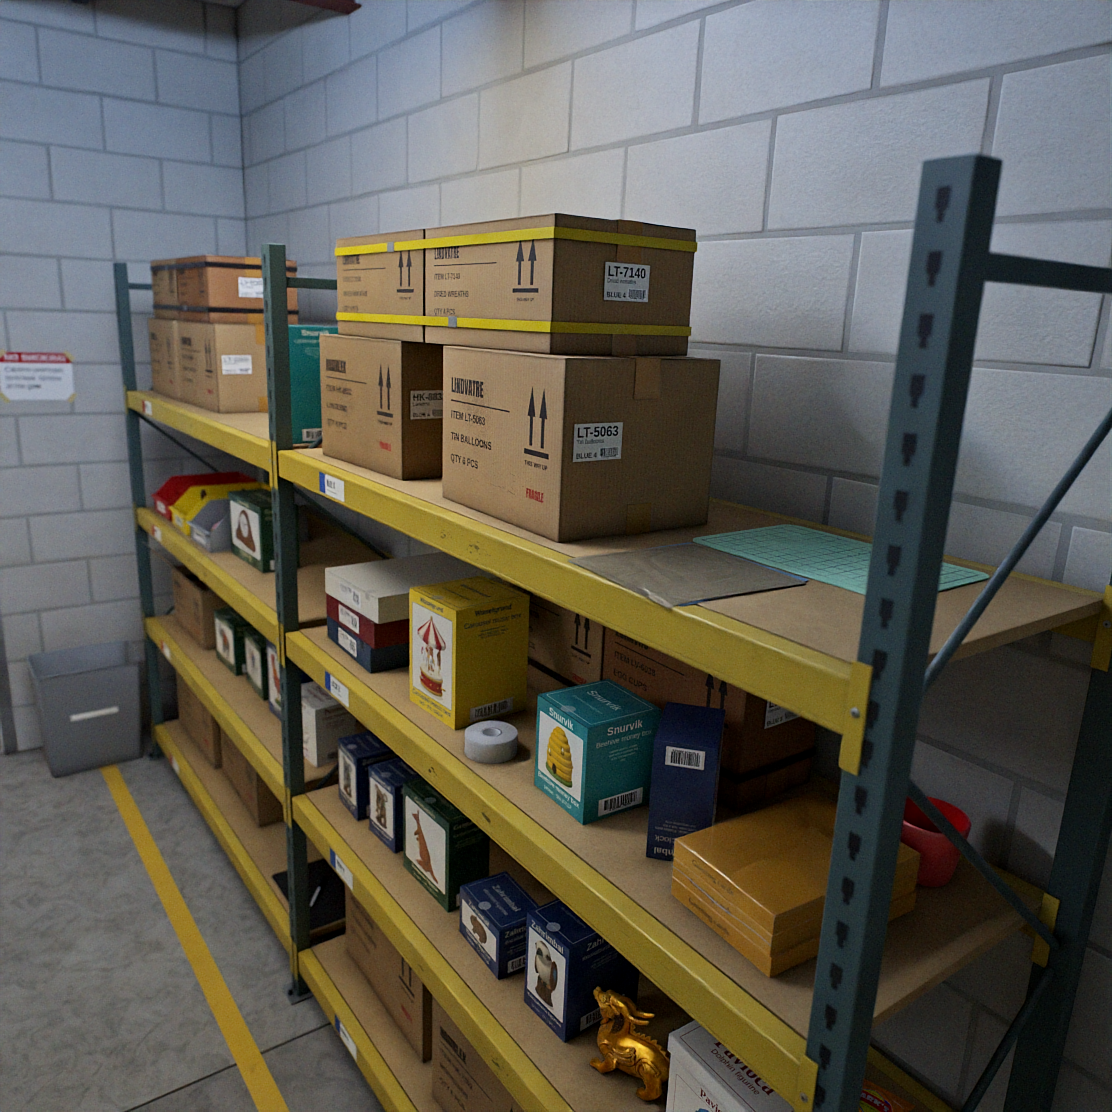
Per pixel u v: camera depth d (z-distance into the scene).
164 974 2.567
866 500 1.511
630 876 1.300
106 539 3.799
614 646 1.693
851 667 0.857
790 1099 0.999
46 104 3.338
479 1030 1.609
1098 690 1.178
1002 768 1.374
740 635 0.978
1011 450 1.304
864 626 0.843
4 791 3.485
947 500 0.793
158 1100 2.160
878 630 0.831
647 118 1.823
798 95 1.526
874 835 0.862
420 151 2.573
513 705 1.816
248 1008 2.455
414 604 1.795
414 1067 2.096
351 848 2.126
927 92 1.342
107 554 3.815
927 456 0.770
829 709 0.891
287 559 2.186
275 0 3.293
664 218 1.816
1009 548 1.324
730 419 1.738
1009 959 1.400
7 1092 2.166
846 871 0.894
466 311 1.523
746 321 1.675
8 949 2.642
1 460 3.513
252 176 3.705
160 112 3.557
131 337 3.367
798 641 0.960
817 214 1.522
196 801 3.263
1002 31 1.245
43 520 3.644
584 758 1.401
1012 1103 1.347
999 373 1.305
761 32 1.572
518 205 2.221
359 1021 2.225
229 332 2.750
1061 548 1.265
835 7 1.450
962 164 0.716
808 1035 0.962
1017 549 0.936
